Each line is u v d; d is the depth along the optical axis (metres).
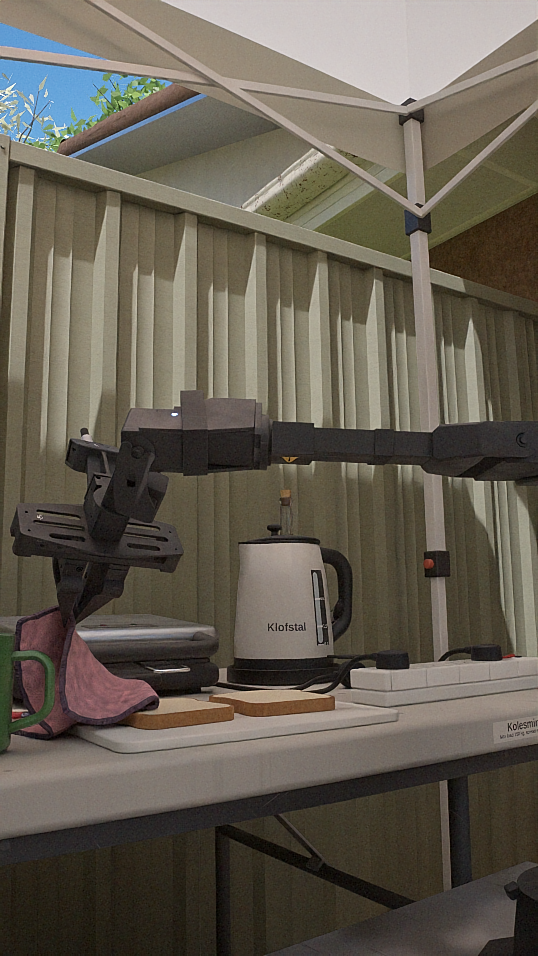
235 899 1.613
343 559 1.306
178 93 3.863
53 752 0.628
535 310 2.450
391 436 0.624
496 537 2.233
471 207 2.678
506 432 0.596
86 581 0.728
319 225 2.756
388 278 2.143
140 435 0.616
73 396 1.583
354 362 2.023
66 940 1.410
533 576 2.262
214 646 0.996
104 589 0.693
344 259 2.032
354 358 2.026
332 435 0.625
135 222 1.721
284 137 3.851
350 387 2.005
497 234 2.716
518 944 0.584
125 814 0.583
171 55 1.548
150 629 1.015
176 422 0.624
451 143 1.894
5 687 0.618
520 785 2.144
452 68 1.863
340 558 1.303
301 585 1.188
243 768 0.645
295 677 1.142
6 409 1.479
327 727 0.721
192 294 1.749
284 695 0.814
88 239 1.652
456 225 2.807
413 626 2.006
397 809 1.858
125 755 0.613
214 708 0.718
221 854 1.317
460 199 2.624
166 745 0.635
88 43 1.514
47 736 0.682
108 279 1.637
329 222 2.733
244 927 1.614
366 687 0.898
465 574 2.138
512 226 2.662
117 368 1.635
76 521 0.683
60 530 0.663
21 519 0.652
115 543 0.681
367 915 1.793
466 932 0.704
